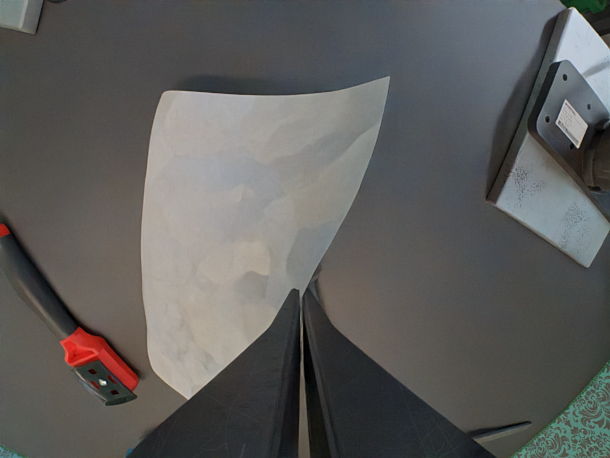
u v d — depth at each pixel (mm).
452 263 211
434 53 152
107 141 157
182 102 132
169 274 147
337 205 94
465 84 160
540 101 146
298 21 141
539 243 212
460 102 165
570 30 130
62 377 240
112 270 193
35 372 237
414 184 185
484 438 325
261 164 130
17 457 328
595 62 138
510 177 171
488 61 154
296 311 71
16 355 226
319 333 58
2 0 97
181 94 131
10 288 193
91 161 161
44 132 148
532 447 388
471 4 138
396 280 212
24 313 204
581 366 312
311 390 52
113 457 315
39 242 179
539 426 376
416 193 187
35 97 138
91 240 182
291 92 158
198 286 140
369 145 93
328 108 116
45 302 182
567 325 264
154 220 144
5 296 195
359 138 98
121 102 149
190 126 134
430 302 223
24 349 223
